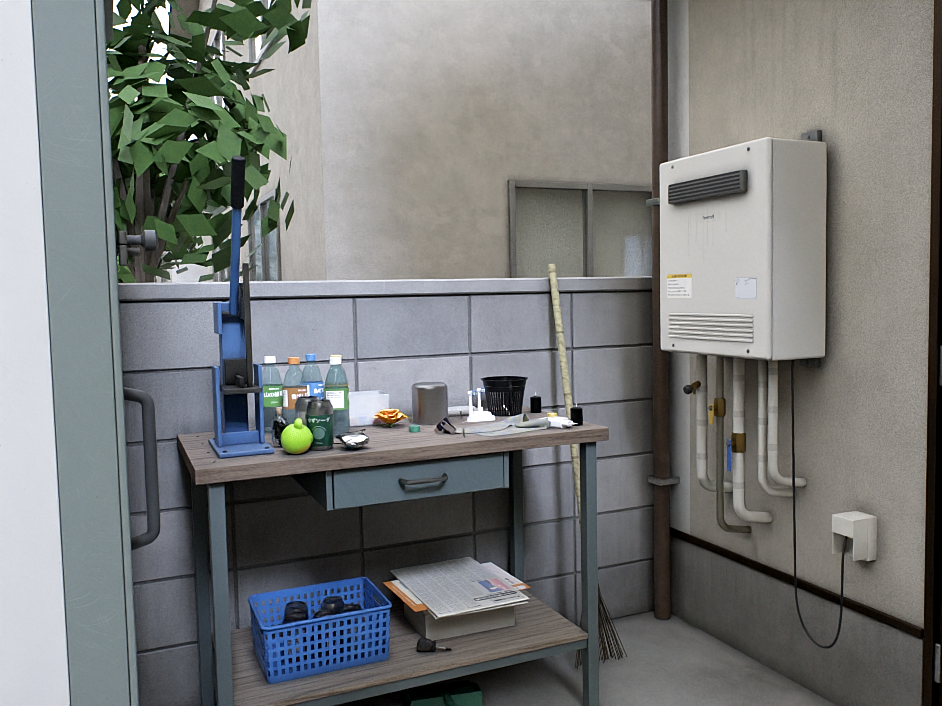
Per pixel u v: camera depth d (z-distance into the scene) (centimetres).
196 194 353.0
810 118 233.4
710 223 238.6
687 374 288.7
